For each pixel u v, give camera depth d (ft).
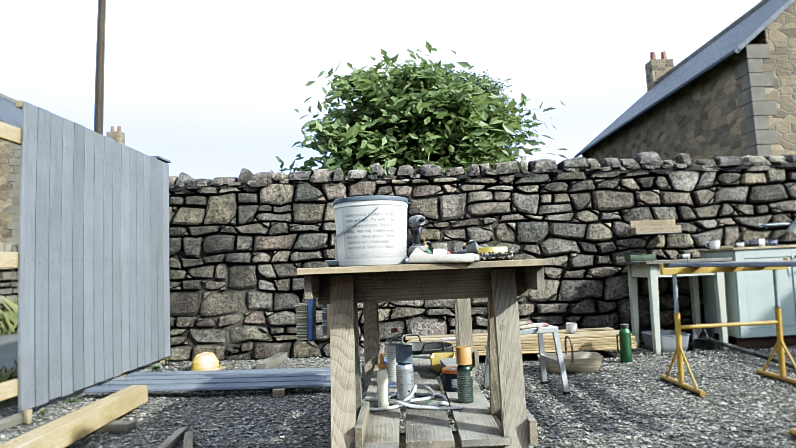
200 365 14.754
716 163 17.270
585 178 17.167
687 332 16.565
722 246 15.728
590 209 17.105
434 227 17.072
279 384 11.761
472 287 5.741
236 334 16.794
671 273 10.927
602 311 16.690
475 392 7.138
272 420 9.738
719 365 12.755
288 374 12.883
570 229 16.849
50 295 11.003
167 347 16.438
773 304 14.593
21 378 9.998
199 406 10.805
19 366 9.999
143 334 14.951
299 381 12.017
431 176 17.055
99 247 12.933
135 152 14.923
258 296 16.840
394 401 6.567
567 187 17.185
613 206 16.912
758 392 10.050
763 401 9.342
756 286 14.639
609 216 16.914
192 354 16.747
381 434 5.479
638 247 16.881
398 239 5.350
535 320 16.692
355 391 5.459
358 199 5.241
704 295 16.340
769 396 9.725
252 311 16.918
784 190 16.929
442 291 5.742
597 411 9.389
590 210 17.078
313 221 17.051
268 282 16.893
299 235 17.174
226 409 10.568
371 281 5.759
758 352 14.022
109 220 13.442
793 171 17.180
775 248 14.691
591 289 16.715
